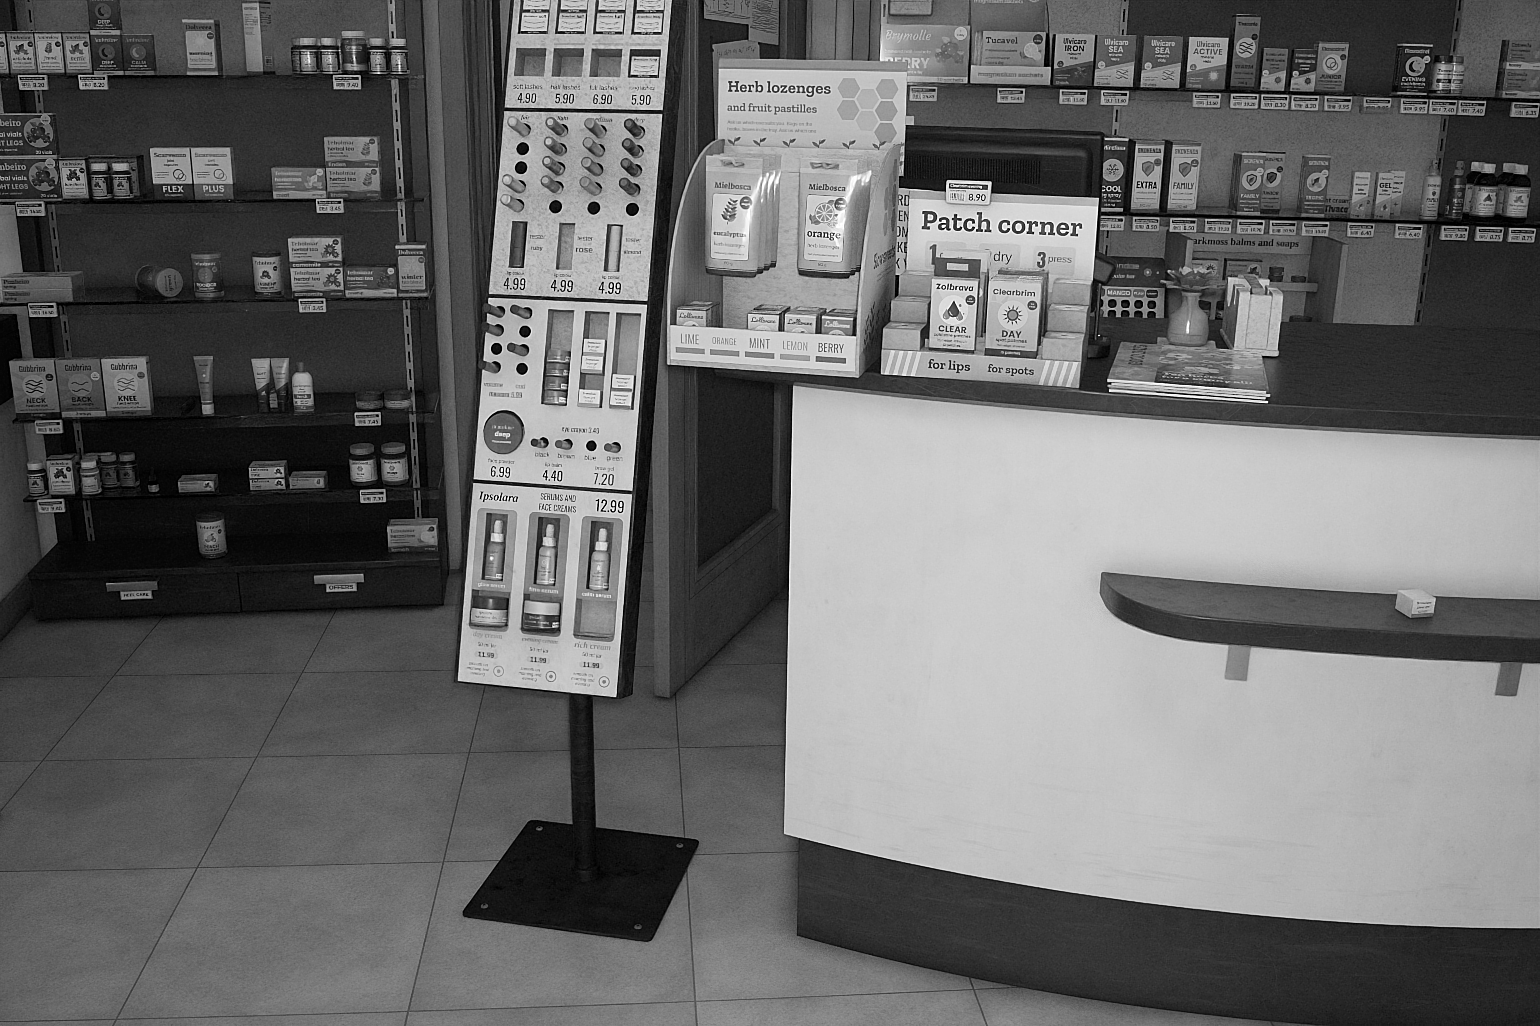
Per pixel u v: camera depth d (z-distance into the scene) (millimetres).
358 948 2414
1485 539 1982
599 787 2973
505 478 2323
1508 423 1899
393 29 3761
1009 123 3767
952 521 2142
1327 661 2058
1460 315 3848
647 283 2290
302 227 3871
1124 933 2262
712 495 3536
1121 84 3503
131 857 2672
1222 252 3834
